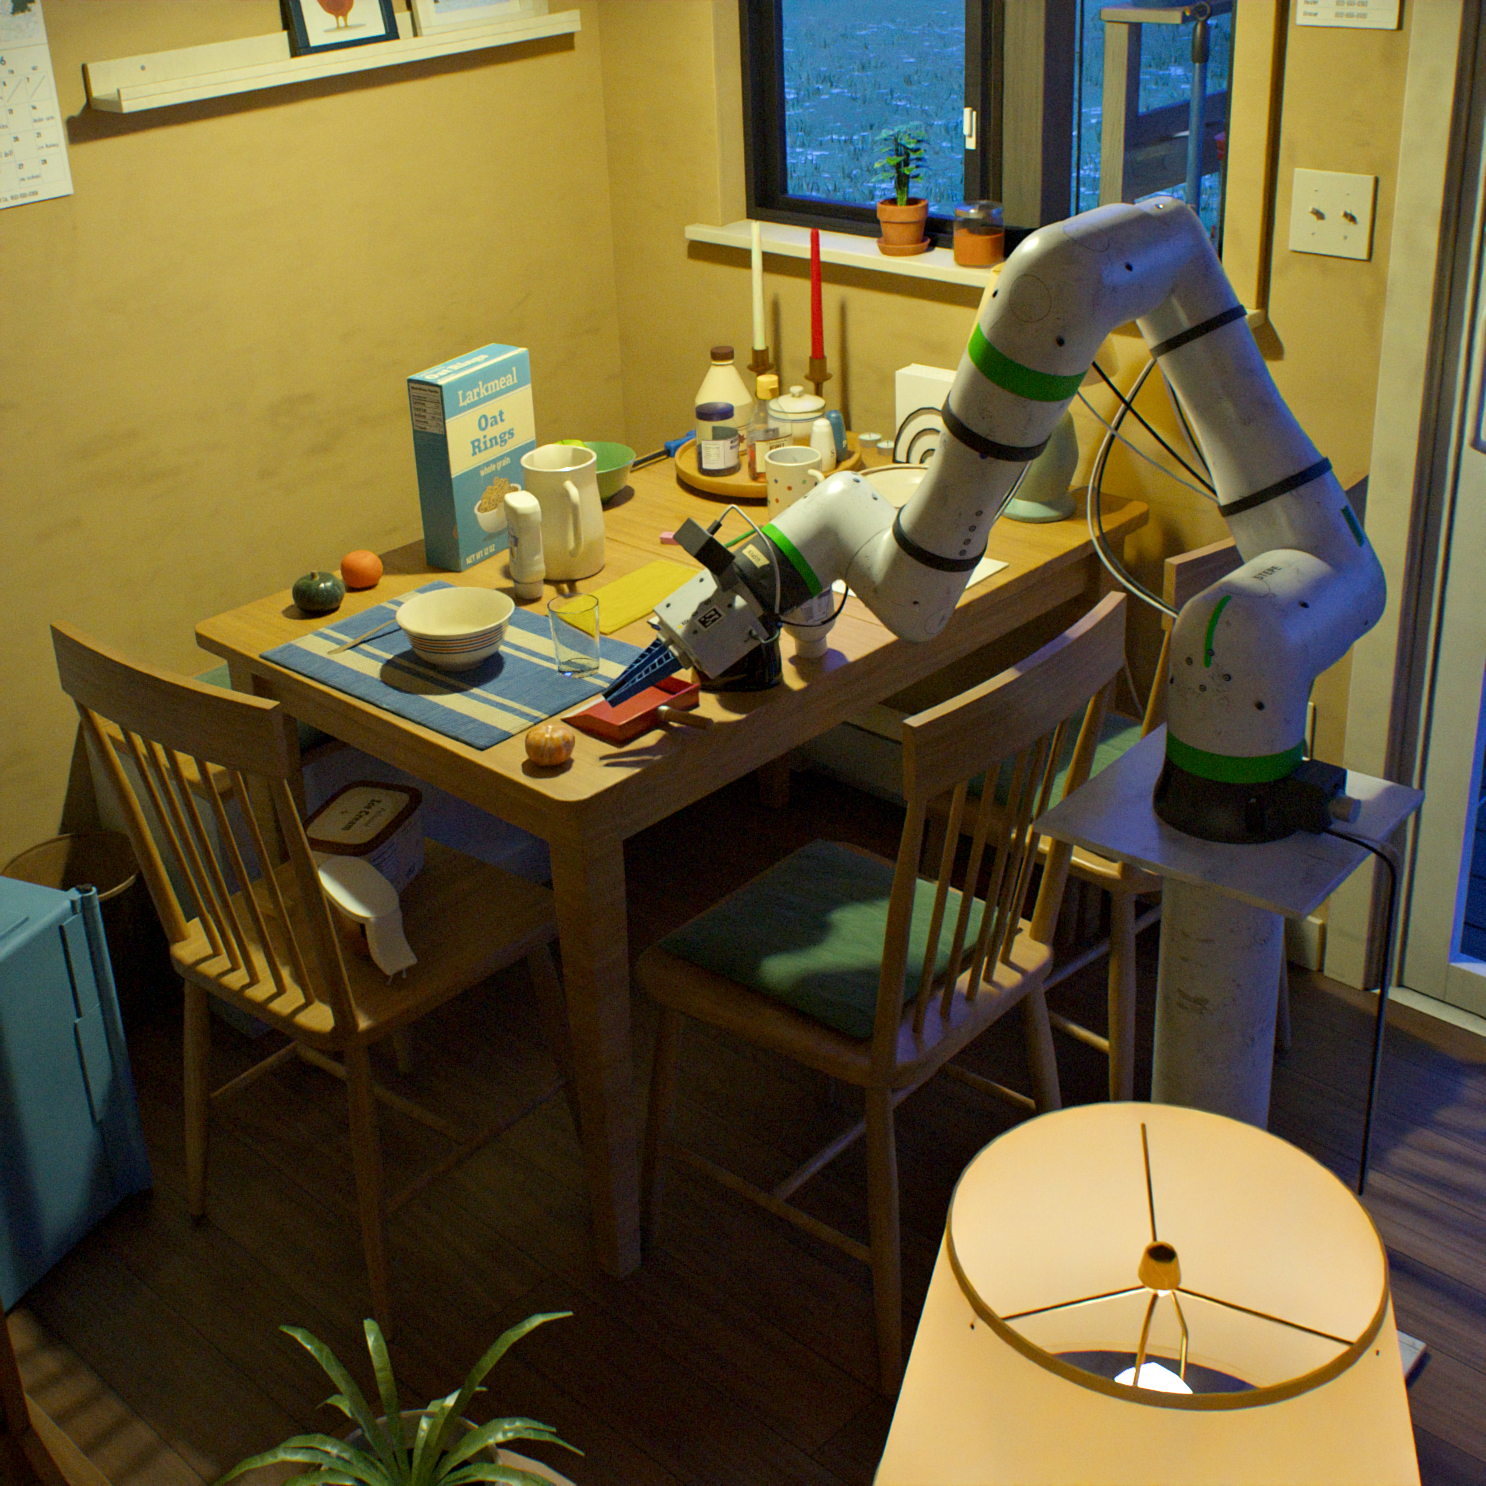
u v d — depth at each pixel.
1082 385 2.771
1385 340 2.672
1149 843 1.995
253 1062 3.049
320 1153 2.836
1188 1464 0.896
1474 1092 2.798
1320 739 2.964
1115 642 2.229
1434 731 2.845
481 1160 2.799
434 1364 2.445
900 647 2.576
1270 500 2.047
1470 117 2.523
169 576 3.248
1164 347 2.079
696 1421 2.335
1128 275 1.960
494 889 2.621
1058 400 2.018
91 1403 2.421
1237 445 2.060
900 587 2.207
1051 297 1.934
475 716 2.423
